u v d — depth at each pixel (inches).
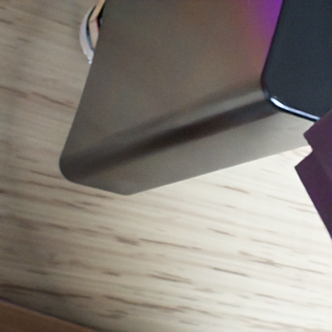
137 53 8.85
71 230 10.26
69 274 10.17
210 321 10.99
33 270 9.97
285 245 11.71
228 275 11.21
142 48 8.78
